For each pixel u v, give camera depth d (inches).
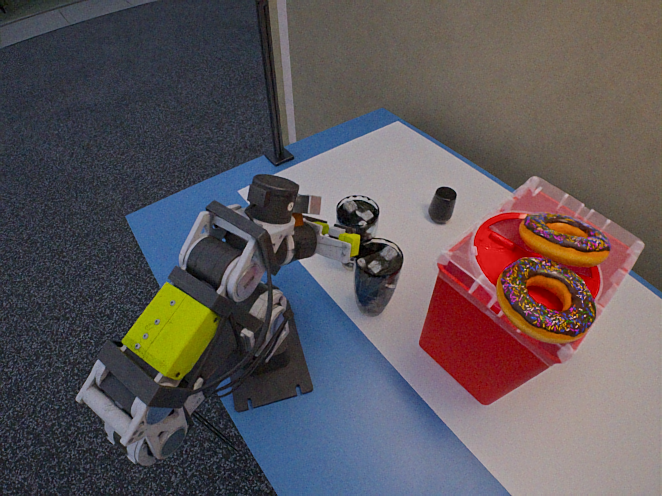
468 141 42.69
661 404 21.24
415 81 44.34
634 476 18.55
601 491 18.19
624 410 21.15
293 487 18.83
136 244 73.09
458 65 38.39
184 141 97.55
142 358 13.11
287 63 64.99
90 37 160.92
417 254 29.54
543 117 33.83
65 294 64.78
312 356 23.87
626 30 24.43
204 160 91.73
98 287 65.99
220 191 34.45
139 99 114.57
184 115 106.85
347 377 22.96
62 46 155.18
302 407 21.70
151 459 14.32
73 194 83.48
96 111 110.24
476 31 34.63
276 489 18.74
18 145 98.79
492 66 35.33
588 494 18.15
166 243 30.13
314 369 23.29
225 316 14.49
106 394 13.73
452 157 38.34
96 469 45.96
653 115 25.94
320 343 24.48
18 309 62.27
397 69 45.61
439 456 19.89
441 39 38.30
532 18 29.71
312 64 59.25
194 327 13.44
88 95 118.20
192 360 13.99
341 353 24.03
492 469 19.31
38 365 55.43
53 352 57.09
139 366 13.03
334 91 58.39
